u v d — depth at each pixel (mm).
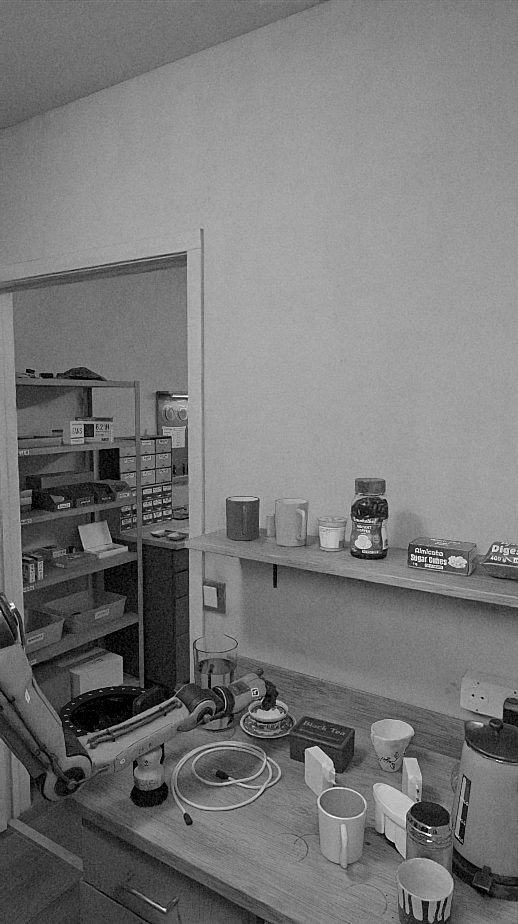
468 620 1323
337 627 1503
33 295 3112
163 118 1670
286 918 945
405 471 1373
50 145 1929
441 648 1361
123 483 3254
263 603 1621
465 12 1224
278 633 1602
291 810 1182
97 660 3237
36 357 3149
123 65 1654
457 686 1348
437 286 1299
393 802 1078
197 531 1708
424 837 930
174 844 1091
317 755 1232
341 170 1397
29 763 997
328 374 1459
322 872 1028
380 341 1380
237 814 1170
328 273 1437
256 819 1156
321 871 1030
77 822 2429
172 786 1244
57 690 2949
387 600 1424
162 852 1087
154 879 1143
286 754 1368
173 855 1072
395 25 1302
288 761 1341
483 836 994
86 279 1965
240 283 1576
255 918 1039
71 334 3322
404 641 1409
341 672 1507
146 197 1727
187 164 1638
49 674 2961
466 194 1252
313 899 973
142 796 1194
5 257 2101
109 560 3135
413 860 923
